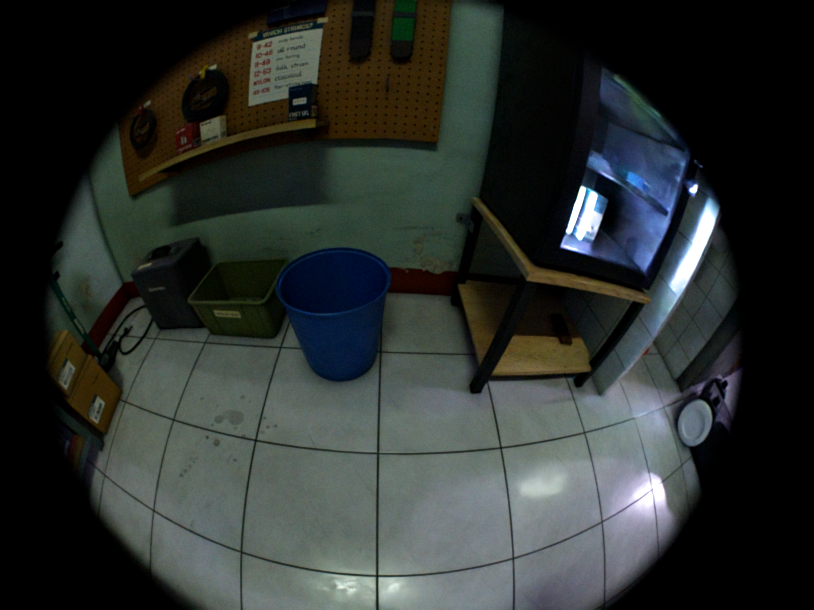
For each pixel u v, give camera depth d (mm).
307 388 678
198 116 375
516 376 743
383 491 510
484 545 414
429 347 803
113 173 400
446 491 513
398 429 618
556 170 295
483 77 400
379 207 730
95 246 541
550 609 243
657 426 575
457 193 690
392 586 348
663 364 799
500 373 632
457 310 928
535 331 738
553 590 286
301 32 263
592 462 533
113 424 456
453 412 657
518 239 492
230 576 294
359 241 816
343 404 655
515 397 692
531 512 460
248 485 476
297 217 740
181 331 775
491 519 459
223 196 645
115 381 567
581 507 444
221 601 229
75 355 326
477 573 364
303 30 258
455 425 631
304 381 692
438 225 774
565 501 466
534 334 728
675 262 349
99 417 399
